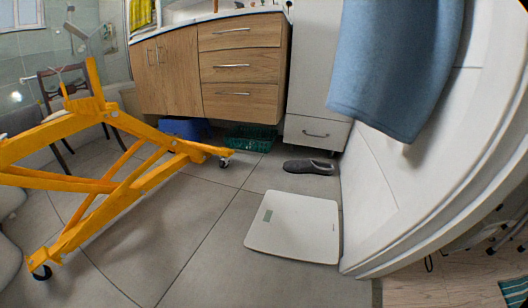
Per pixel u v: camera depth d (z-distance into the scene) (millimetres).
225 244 453
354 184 538
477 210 102
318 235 461
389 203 279
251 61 591
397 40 160
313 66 628
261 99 680
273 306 279
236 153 980
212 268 375
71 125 268
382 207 302
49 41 637
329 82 647
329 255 393
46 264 216
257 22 482
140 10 808
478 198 102
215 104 769
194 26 548
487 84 70
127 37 1073
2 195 260
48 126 212
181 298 279
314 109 747
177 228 491
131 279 295
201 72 686
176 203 598
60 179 299
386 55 157
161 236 452
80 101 233
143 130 454
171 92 810
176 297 279
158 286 297
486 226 190
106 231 421
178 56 664
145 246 406
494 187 81
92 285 235
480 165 91
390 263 230
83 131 1021
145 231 459
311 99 723
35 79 685
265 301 293
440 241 151
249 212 580
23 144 160
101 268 294
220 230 501
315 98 714
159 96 855
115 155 921
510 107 51
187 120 931
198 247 434
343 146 804
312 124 796
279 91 663
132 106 1203
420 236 174
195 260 392
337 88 216
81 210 375
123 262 336
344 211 555
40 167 687
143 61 737
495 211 212
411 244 191
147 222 495
